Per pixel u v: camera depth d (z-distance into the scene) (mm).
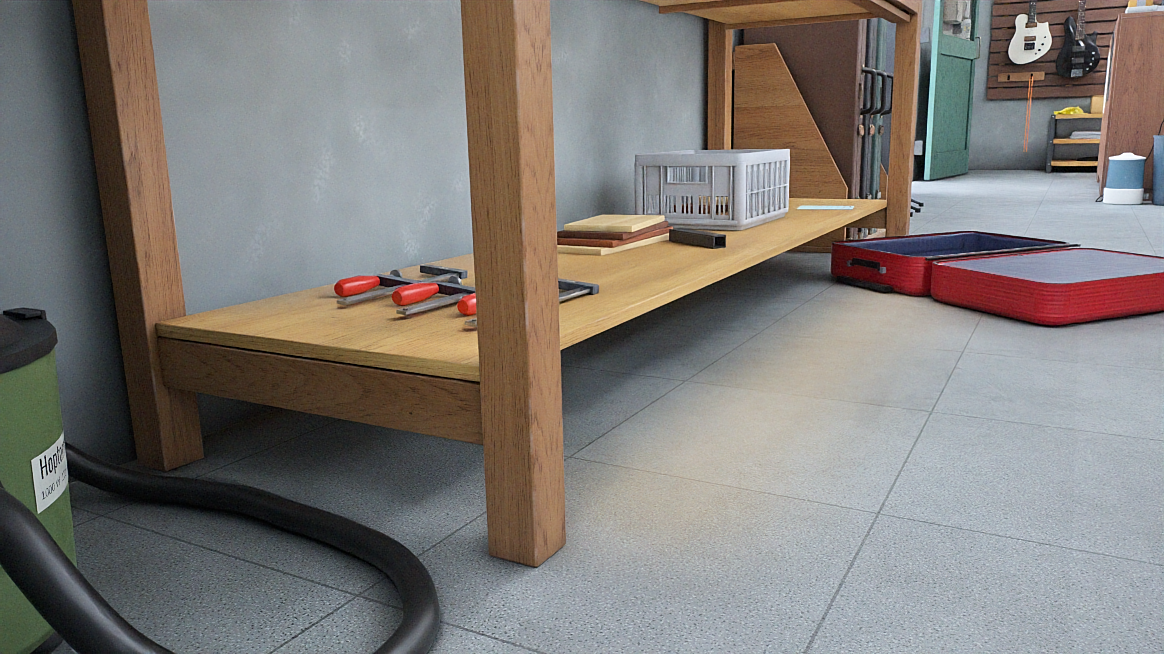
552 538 894
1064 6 7316
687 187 1988
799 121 2945
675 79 2648
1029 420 1271
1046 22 7304
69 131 1079
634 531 949
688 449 1188
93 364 1131
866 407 1347
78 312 1108
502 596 822
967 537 917
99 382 1140
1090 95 7352
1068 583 822
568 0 2072
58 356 1091
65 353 1098
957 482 1058
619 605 802
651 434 1250
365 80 1513
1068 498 1006
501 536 886
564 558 892
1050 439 1194
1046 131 7594
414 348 946
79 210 1098
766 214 2077
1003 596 802
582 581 846
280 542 942
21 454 671
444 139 1714
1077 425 1246
